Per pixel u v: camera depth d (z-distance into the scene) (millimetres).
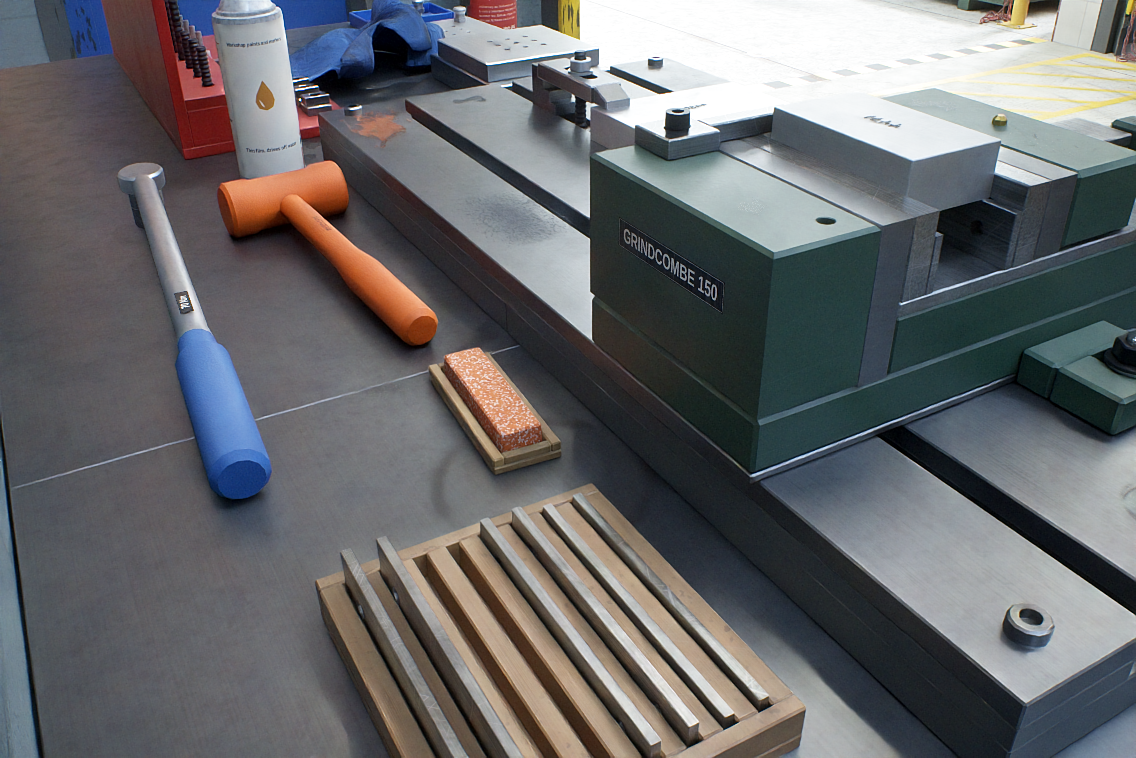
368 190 914
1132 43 5014
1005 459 485
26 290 780
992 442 497
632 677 409
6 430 611
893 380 489
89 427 613
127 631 465
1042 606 400
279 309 744
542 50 1199
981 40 5079
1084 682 376
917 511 453
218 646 456
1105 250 532
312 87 1152
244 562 505
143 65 1147
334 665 446
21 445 597
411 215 824
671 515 532
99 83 1317
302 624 468
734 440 474
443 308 740
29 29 2677
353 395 639
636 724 375
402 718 391
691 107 891
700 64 4716
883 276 450
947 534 439
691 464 526
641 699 397
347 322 724
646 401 551
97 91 1282
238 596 484
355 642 425
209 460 535
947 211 515
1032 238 493
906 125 500
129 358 685
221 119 1037
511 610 440
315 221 809
